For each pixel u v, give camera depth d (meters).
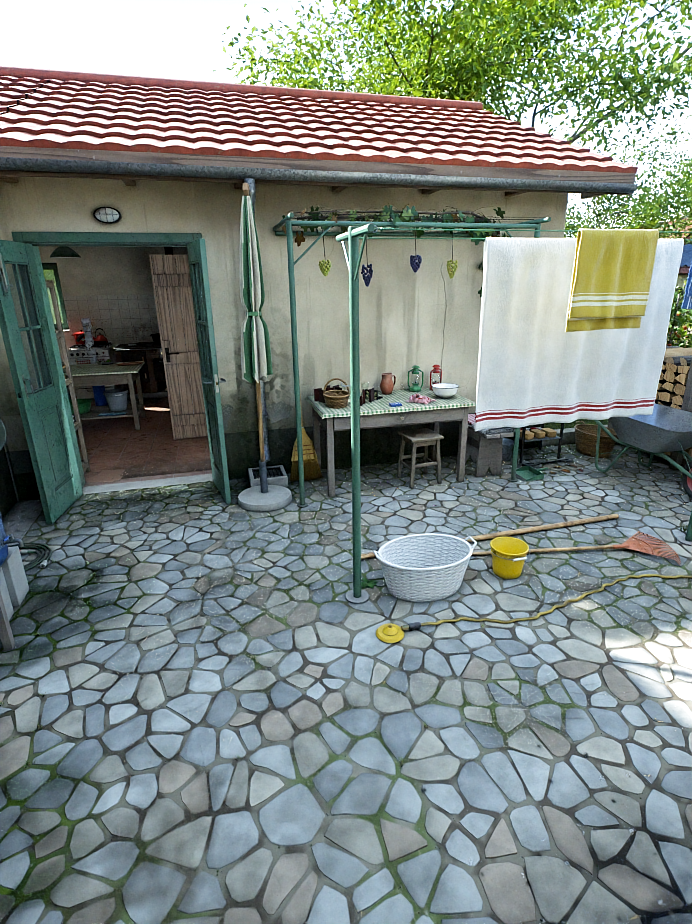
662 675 2.369
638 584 3.074
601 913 1.480
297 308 4.480
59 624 2.784
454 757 1.973
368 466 5.088
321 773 1.918
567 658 2.484
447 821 1.738
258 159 3.673
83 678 2.398
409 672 2.410
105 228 3.924
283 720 2.151
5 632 2.556
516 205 4.690
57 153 3.364
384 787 1.859
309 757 1.981
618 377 3.222
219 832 1.715
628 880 1.559
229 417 4.630
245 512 4.124
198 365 5.853
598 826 1.717
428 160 3.963
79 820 1.766
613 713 2.160
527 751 1.993
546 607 2.865
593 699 2.235
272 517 4.028
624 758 1.957
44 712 2.211
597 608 2.856
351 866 1.609
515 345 2.957
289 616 2.823
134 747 2.036
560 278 2.885
